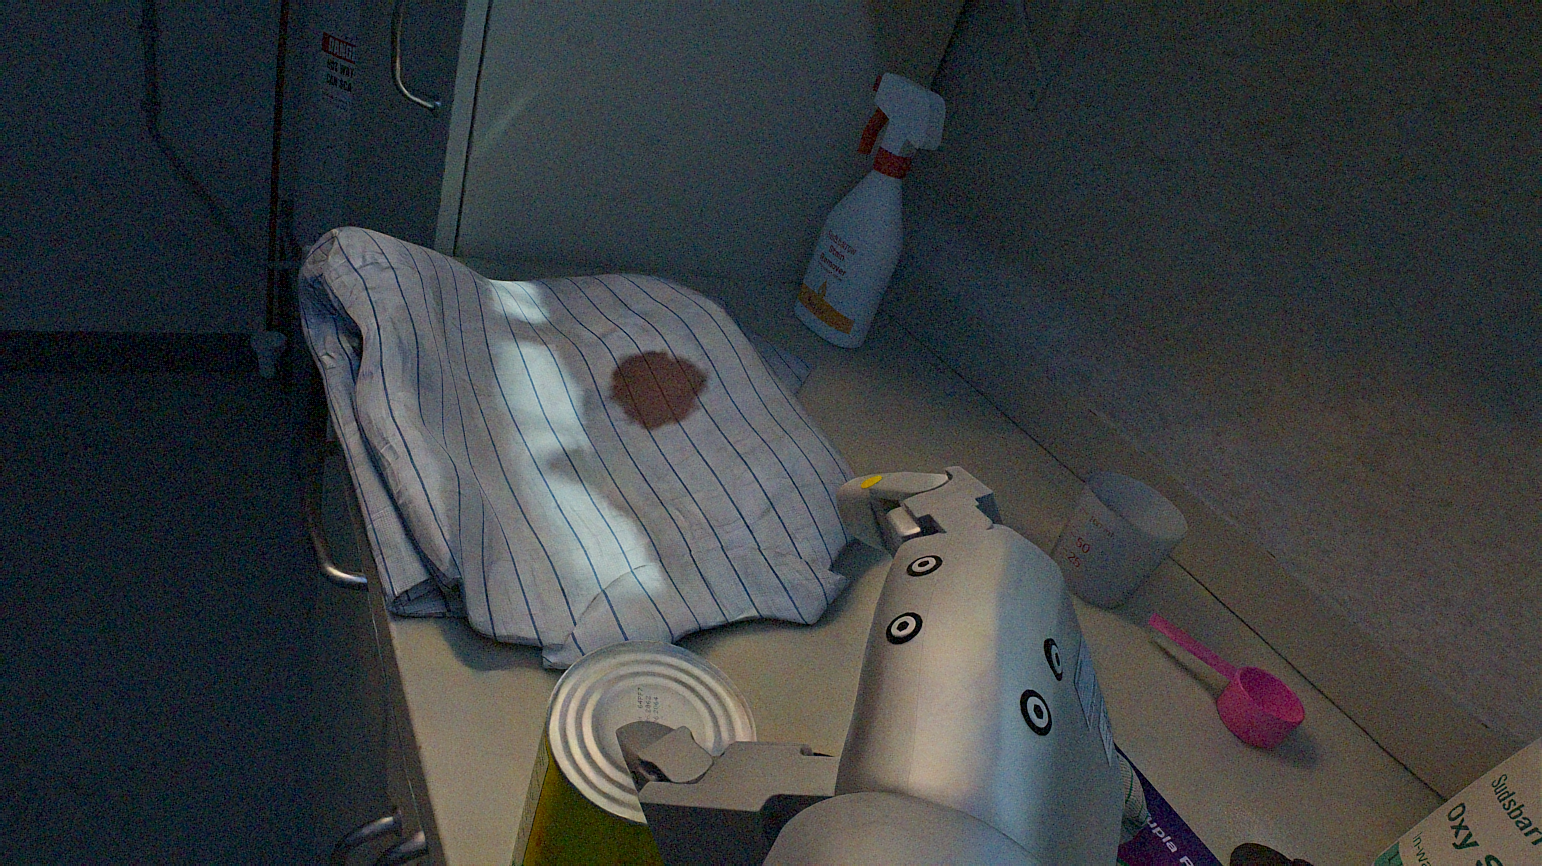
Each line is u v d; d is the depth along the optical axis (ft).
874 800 0.461
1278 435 2.176
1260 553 2.163
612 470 1.845
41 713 3.965
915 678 0.542
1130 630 2.027
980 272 2.985
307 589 5.050
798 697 1.541
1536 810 1.333
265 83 5.525
